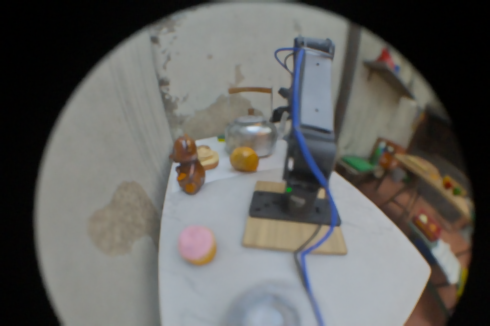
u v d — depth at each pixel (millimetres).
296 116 156
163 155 443
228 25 279
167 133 533
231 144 419
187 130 632
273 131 398
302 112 168
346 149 1182
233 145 417
